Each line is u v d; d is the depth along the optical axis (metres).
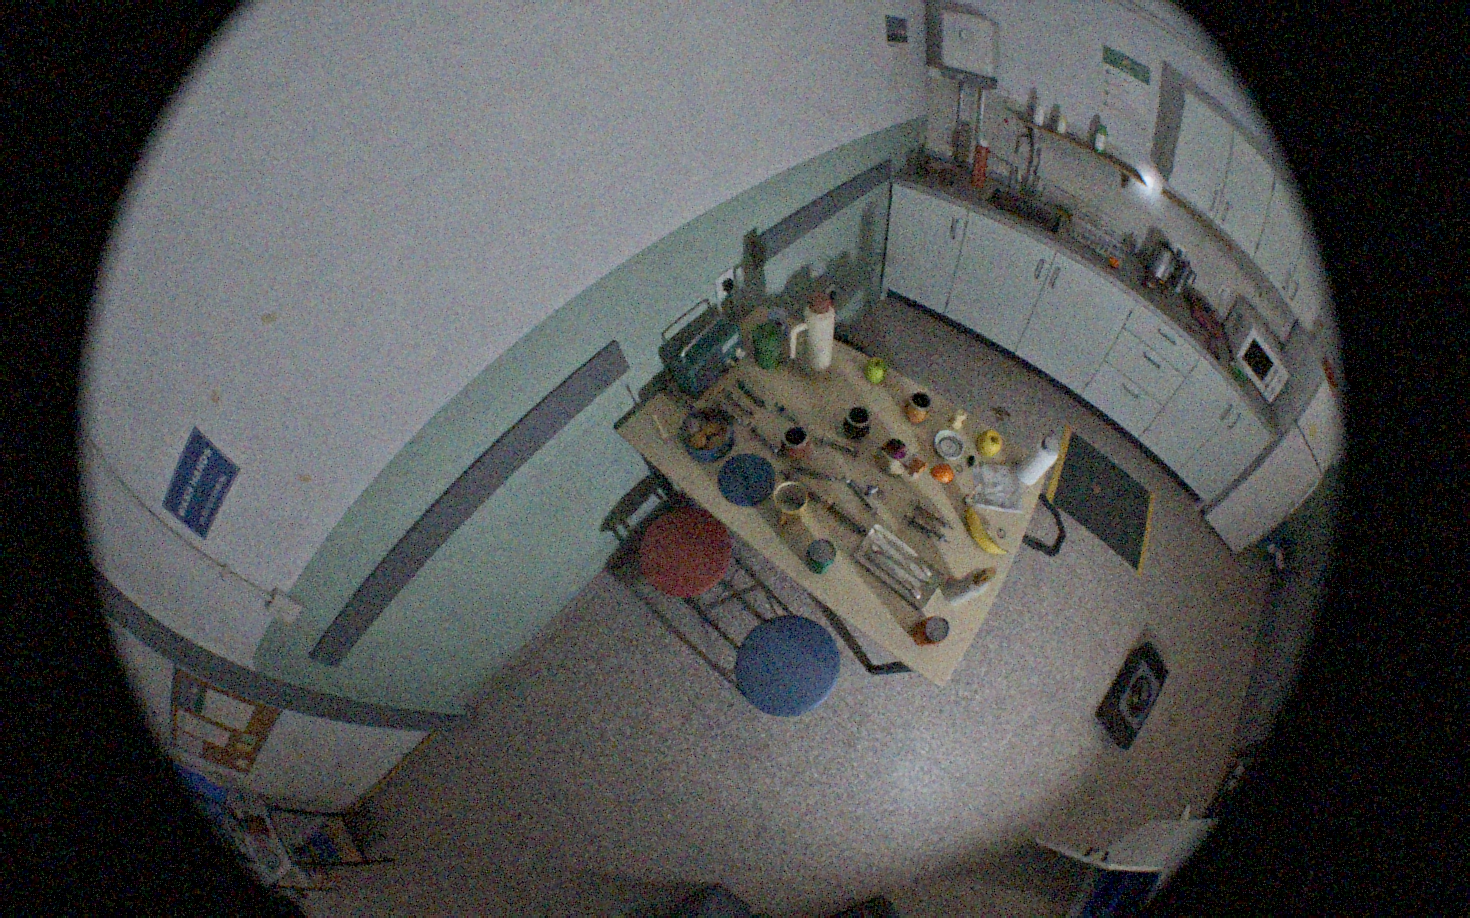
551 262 0.834
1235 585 0.707
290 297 0.408
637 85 0.697
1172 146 0.528
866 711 1.246
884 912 0.578
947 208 1.664
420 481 0.831
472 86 0.463
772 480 1.060
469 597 1.137
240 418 0.386
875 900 0.686
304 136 0.272
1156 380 1.162
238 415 0.380
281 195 0.298
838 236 1.714
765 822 1.042
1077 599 1.228
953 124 1.656
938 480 0.977
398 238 0.540
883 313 2.418
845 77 1.120
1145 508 1.306
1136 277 1.109
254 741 0.379
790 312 1.749
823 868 0.866
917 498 0.970
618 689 1.448
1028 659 1.168
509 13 0.396
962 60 1.148
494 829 1.036
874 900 0.686
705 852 0.984
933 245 1.895
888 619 0.818
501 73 0.483
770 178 1.191
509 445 0.986
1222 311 0.786
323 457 0.590
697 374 1.190
